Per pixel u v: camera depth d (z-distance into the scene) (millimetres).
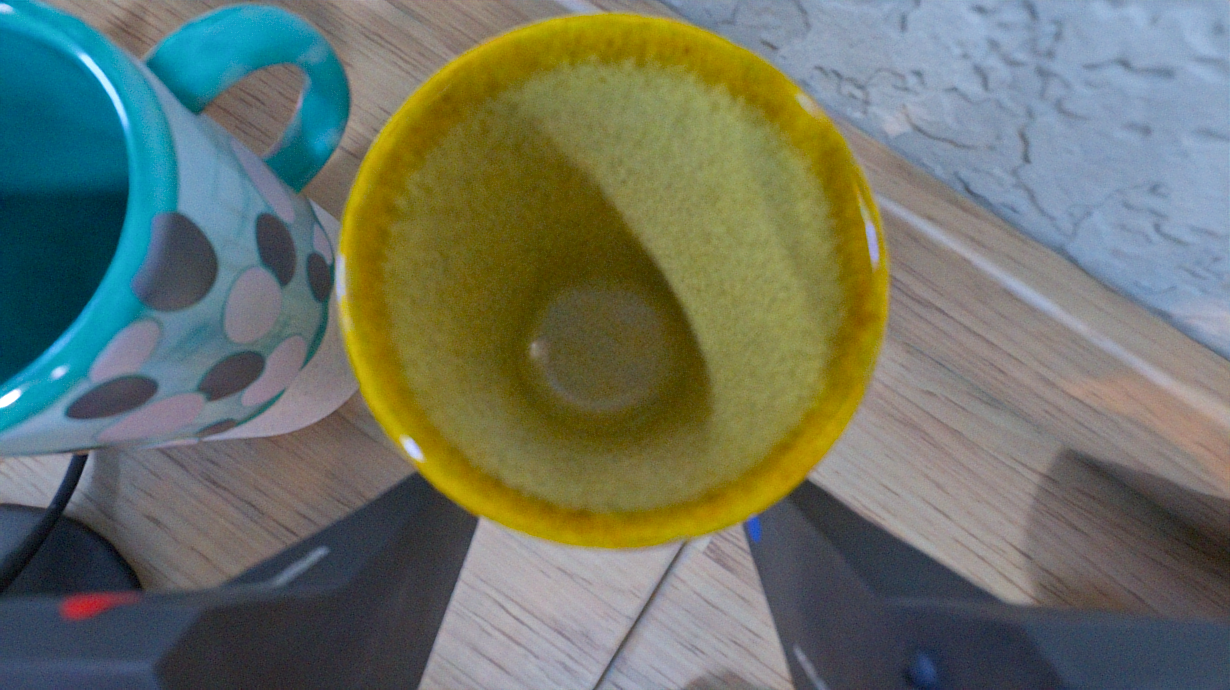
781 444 79
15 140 118
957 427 185
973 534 180
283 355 126
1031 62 101
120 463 173
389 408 72
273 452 175
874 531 83
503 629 170
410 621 87
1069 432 175
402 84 197
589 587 173
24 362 127
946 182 139
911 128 131
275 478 174
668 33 82
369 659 76
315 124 130
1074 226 127
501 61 82
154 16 197
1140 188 110
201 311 97
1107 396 146
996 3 96
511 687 167
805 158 86
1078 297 131
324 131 131
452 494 70
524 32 80
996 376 172
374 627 77
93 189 139
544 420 153
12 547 163
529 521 70
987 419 186
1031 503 182
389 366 76
